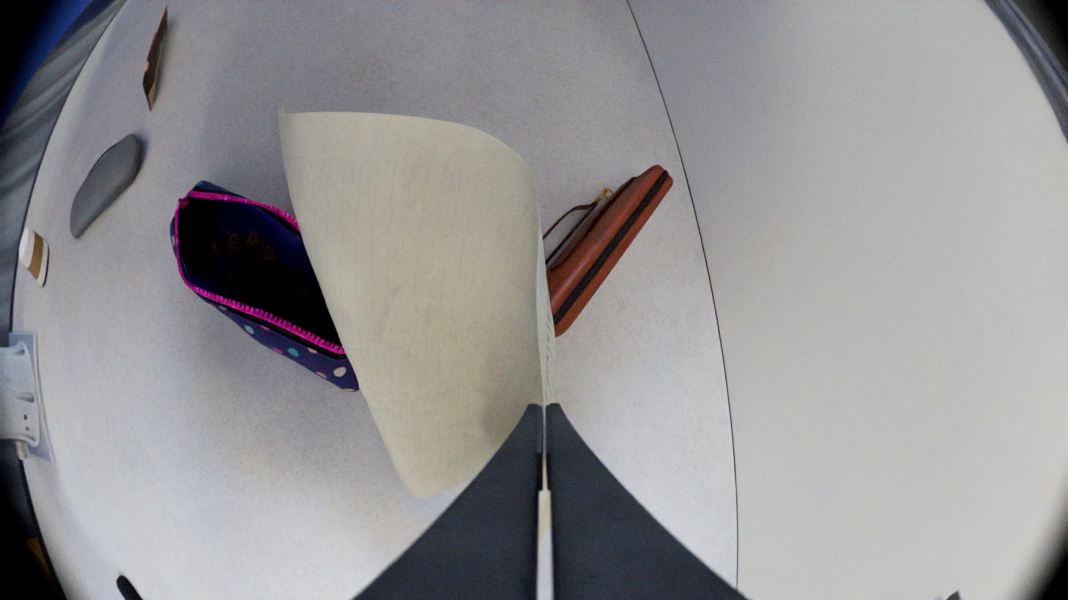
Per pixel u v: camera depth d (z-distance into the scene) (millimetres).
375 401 256
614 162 498
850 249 342
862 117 305
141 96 253
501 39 473
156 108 269
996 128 135
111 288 227
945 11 127
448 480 328
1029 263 119
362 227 218
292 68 355
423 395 275
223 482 257
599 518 78
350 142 201
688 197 538
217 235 270
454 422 312
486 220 245
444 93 424
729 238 489
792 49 362
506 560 65
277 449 289
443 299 265
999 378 165
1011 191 137
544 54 495
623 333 451
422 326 260
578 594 56
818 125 356
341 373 268
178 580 179
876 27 250
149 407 234
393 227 227
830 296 367
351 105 378
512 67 469
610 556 65
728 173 480
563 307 312
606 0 582
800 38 348
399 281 239
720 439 478
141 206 258
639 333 459
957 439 209
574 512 81
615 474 412
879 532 274
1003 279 168
